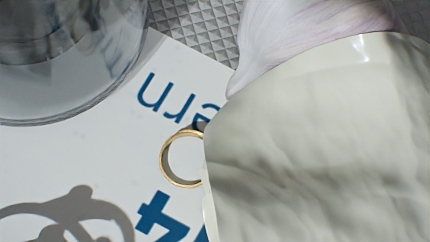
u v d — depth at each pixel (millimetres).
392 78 404
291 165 399
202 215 436
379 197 383
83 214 435
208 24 464
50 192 438
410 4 470
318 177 393
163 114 450
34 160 442
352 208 380
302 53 415
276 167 399
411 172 389
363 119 403
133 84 454
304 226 372
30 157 442
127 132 447
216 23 464
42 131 446
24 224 433
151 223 434
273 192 384
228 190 384
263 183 388
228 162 399
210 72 456
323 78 411
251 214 374
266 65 430
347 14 406
